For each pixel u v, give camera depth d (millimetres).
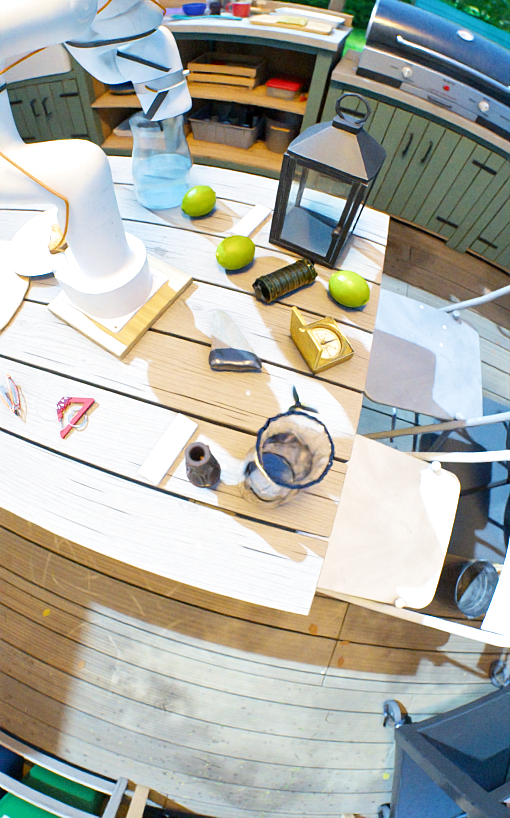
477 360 929
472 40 631
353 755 958
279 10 880
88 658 992
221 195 638
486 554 1224
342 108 1111
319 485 496
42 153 261
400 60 802
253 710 998
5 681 906
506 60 639
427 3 2933
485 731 838
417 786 763
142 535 453
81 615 1035
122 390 506
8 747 731
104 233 376
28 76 989
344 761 948
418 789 758
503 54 629
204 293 564
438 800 736
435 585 743
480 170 1152
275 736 971
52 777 717
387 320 927
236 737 959
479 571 1085
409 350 908
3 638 960
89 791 729
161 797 835
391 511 783
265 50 1206
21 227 581
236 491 482
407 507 789
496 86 722
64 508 450
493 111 848
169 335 548
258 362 514
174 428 489
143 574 1103
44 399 489
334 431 520
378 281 609
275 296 545
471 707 874
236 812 840
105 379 507
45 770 738
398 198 1496
